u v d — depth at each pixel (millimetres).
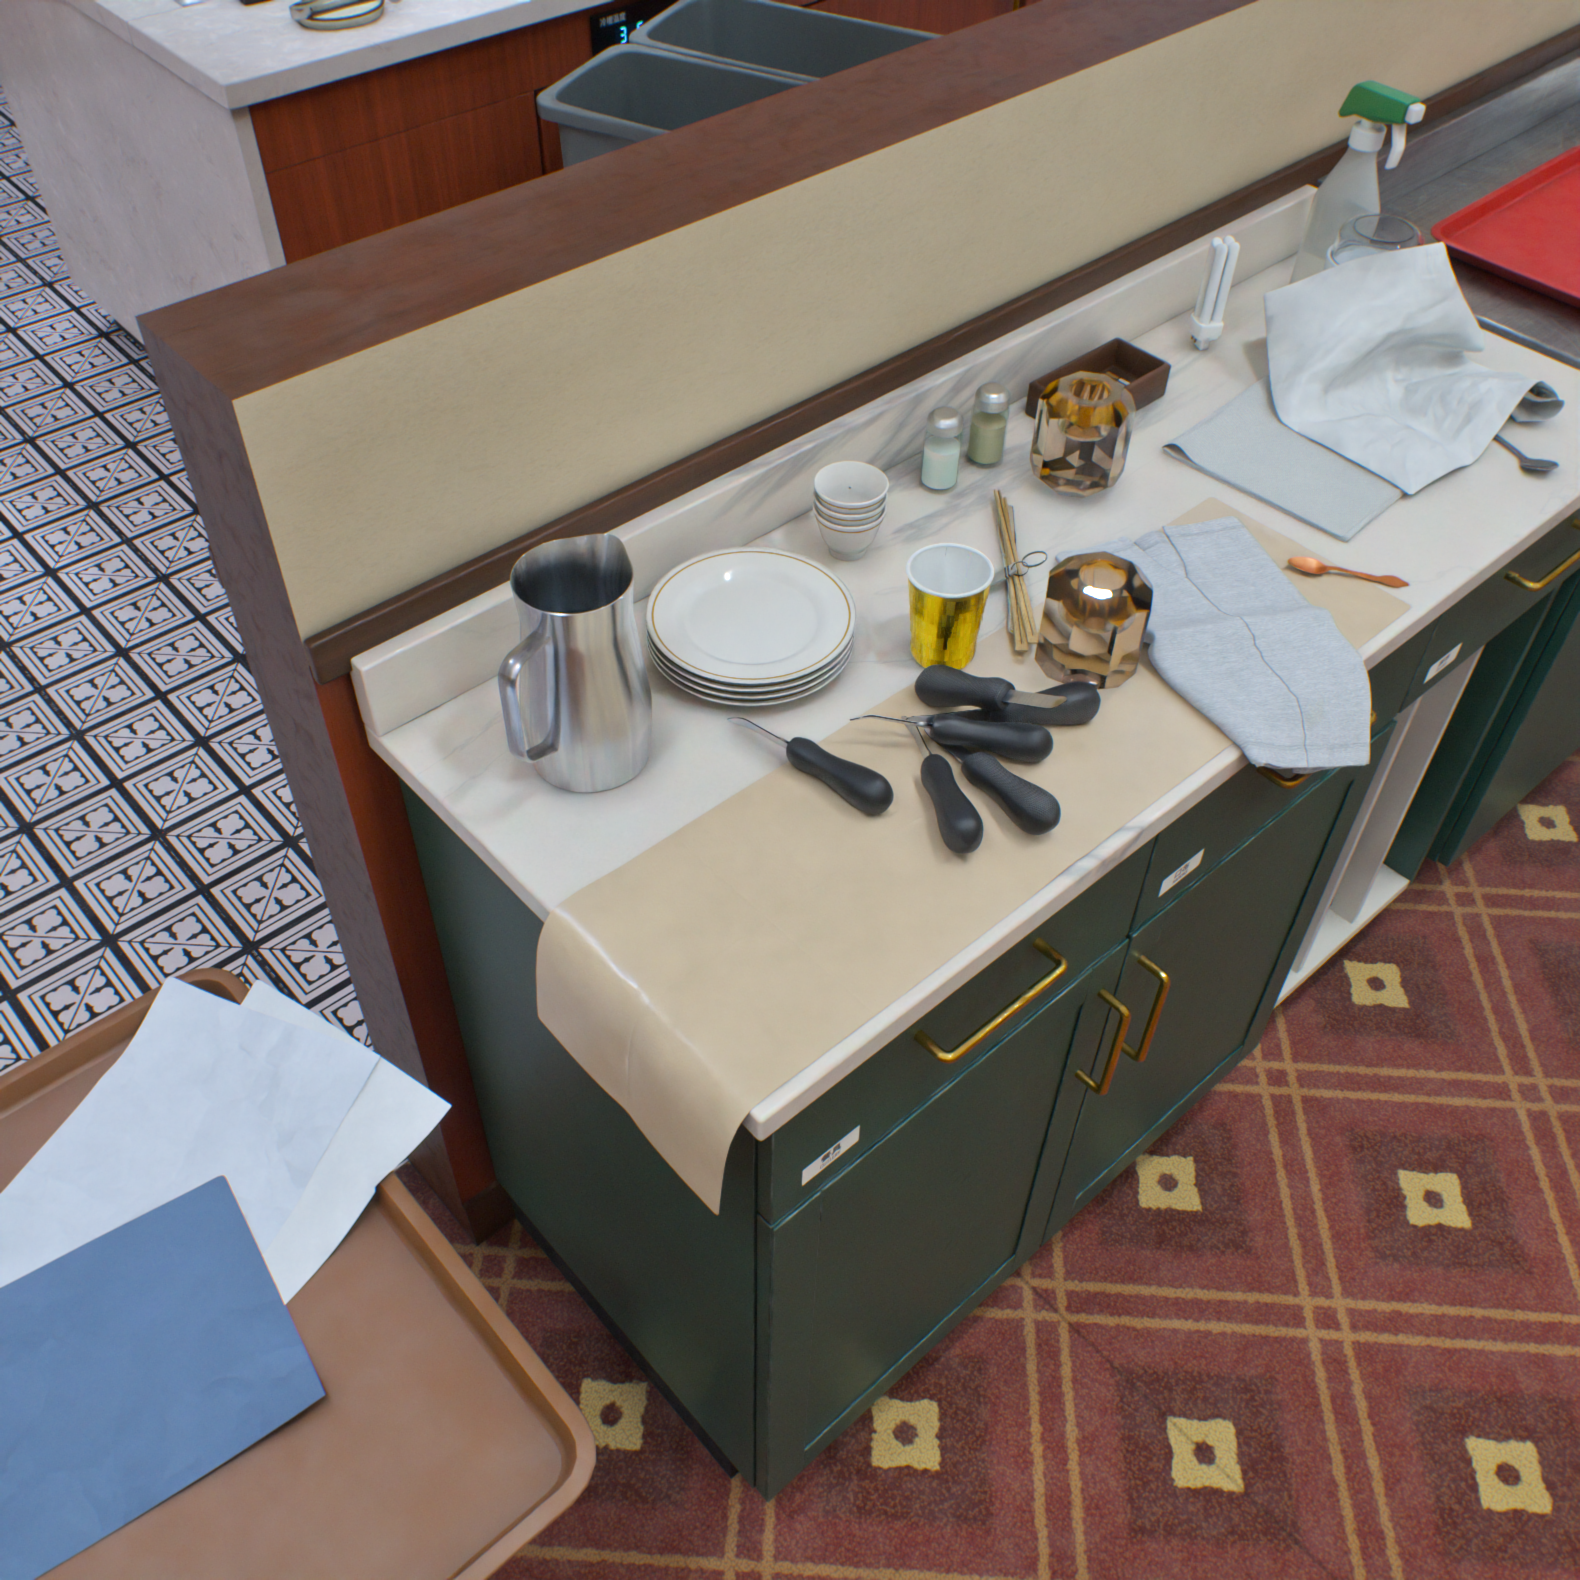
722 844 1220
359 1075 1190
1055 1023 1399
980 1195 1562
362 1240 1126
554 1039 1407
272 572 1191
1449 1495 1768
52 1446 1021
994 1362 1864
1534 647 2005
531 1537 967
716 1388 1573
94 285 3339
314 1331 1078
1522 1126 2108
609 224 1254
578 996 1157
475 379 1195
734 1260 1312
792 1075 1069
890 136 1380
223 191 2518
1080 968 1370
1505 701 2078
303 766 1422
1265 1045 2193
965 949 1152
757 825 1235
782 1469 1615
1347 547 1507
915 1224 1464
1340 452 1606
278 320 1138
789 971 1133
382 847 1427
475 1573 952
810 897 1183
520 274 1193
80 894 2352
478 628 1305
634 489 1371
